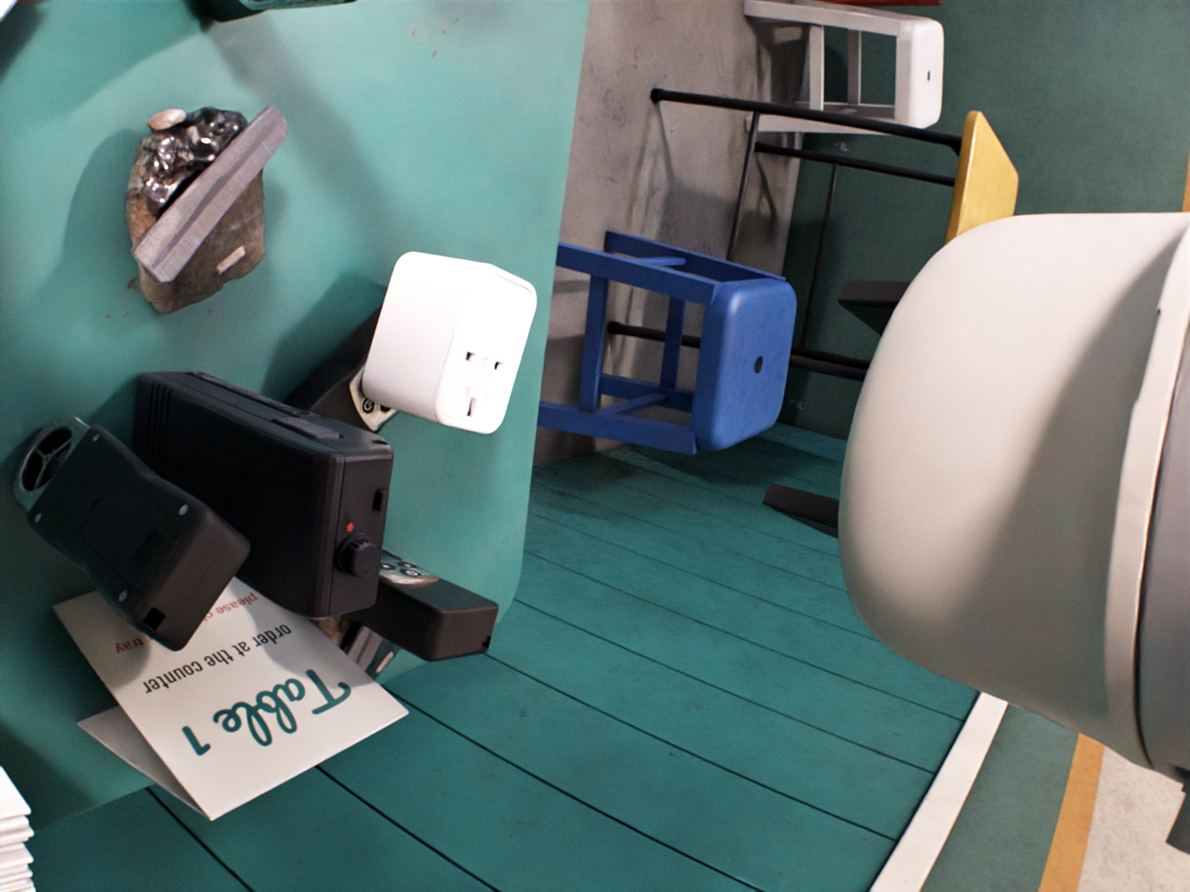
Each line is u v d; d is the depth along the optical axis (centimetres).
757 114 170.9
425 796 74.5
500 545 58.9
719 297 141.2
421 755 80.6
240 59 33.2
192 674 32.4
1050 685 9.6
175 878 57.1
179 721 30.1
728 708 98.4
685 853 72.2
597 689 98.7
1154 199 198.1
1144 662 7.5
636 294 199.3
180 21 30.2
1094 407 9.0
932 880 72.0
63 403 31.1
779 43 225.0
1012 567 9.7
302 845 64.7
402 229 44.2
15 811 20.7
